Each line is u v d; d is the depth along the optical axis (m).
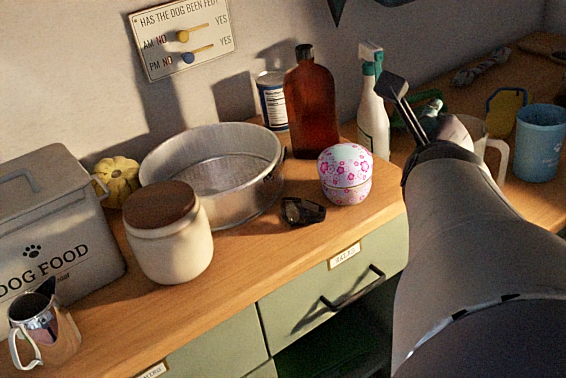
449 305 0.149
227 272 0.752
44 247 0.680
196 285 0.739
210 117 1.103
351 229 0.795
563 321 0.104
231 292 0.718
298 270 0.759
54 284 0.664
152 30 0.940
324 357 1.085
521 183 1.022
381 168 0.918
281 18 1.100
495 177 1.050
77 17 0.871
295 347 1.109
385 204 0.832
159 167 0.958
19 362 0.603
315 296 0.838
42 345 0.621
